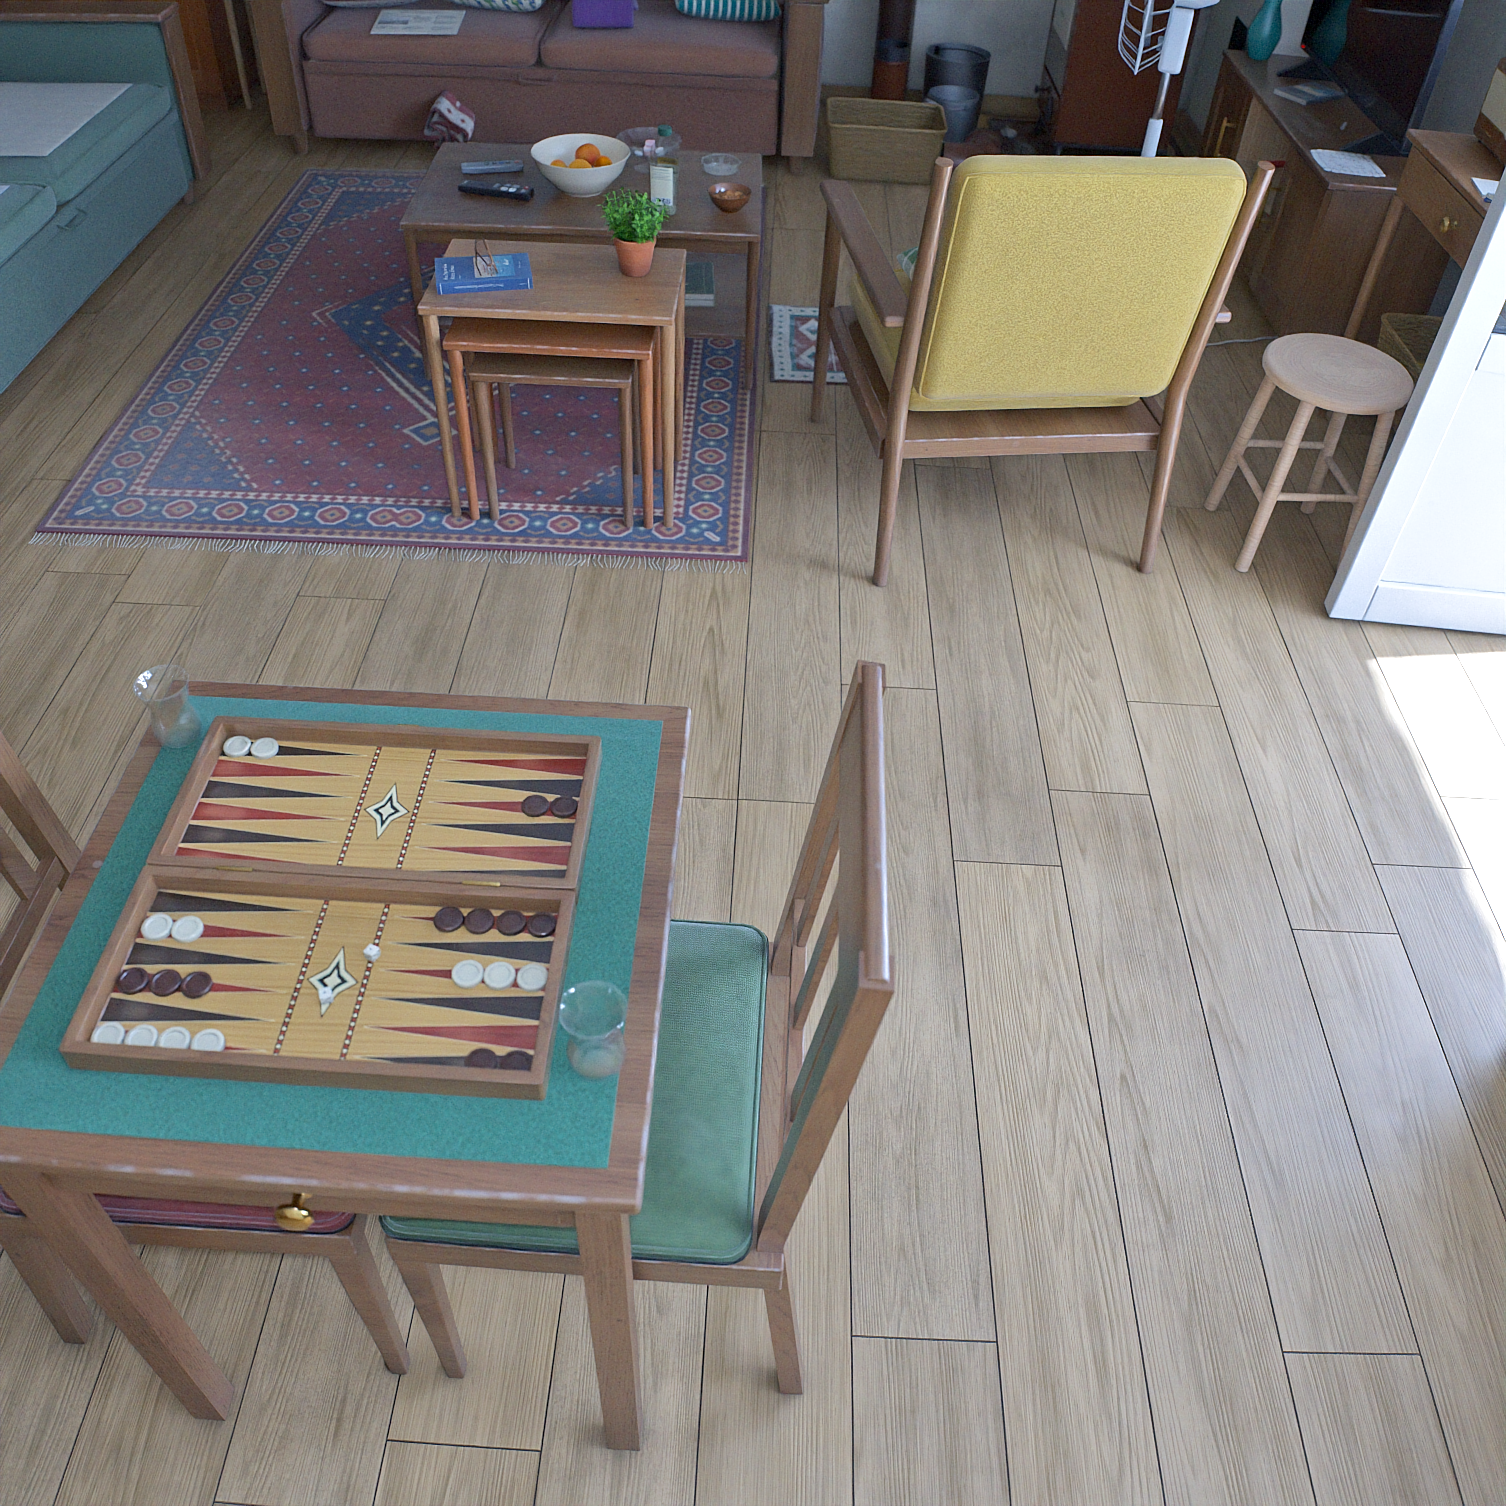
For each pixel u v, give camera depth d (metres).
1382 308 3.478
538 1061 1.089
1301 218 3.438
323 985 1.159
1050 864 2.268
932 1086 1.942
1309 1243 1.780
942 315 2.407
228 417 3.209
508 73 4.268
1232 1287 1.732
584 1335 1.655
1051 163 2.198
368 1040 1.120
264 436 3.150
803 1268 1.732
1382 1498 1.539
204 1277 1.683
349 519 2.911
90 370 3.375
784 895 2.194
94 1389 1.573
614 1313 1.246
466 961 1.178
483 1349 1.636
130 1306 1.298
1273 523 3.071
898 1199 1.810
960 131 4.692
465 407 2.725
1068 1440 1.583
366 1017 1.137
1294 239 3.482
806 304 3.792
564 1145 1.067
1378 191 3.244
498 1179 1.045
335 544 2.848
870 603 2.778
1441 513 2.603
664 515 2.918
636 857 1.295
